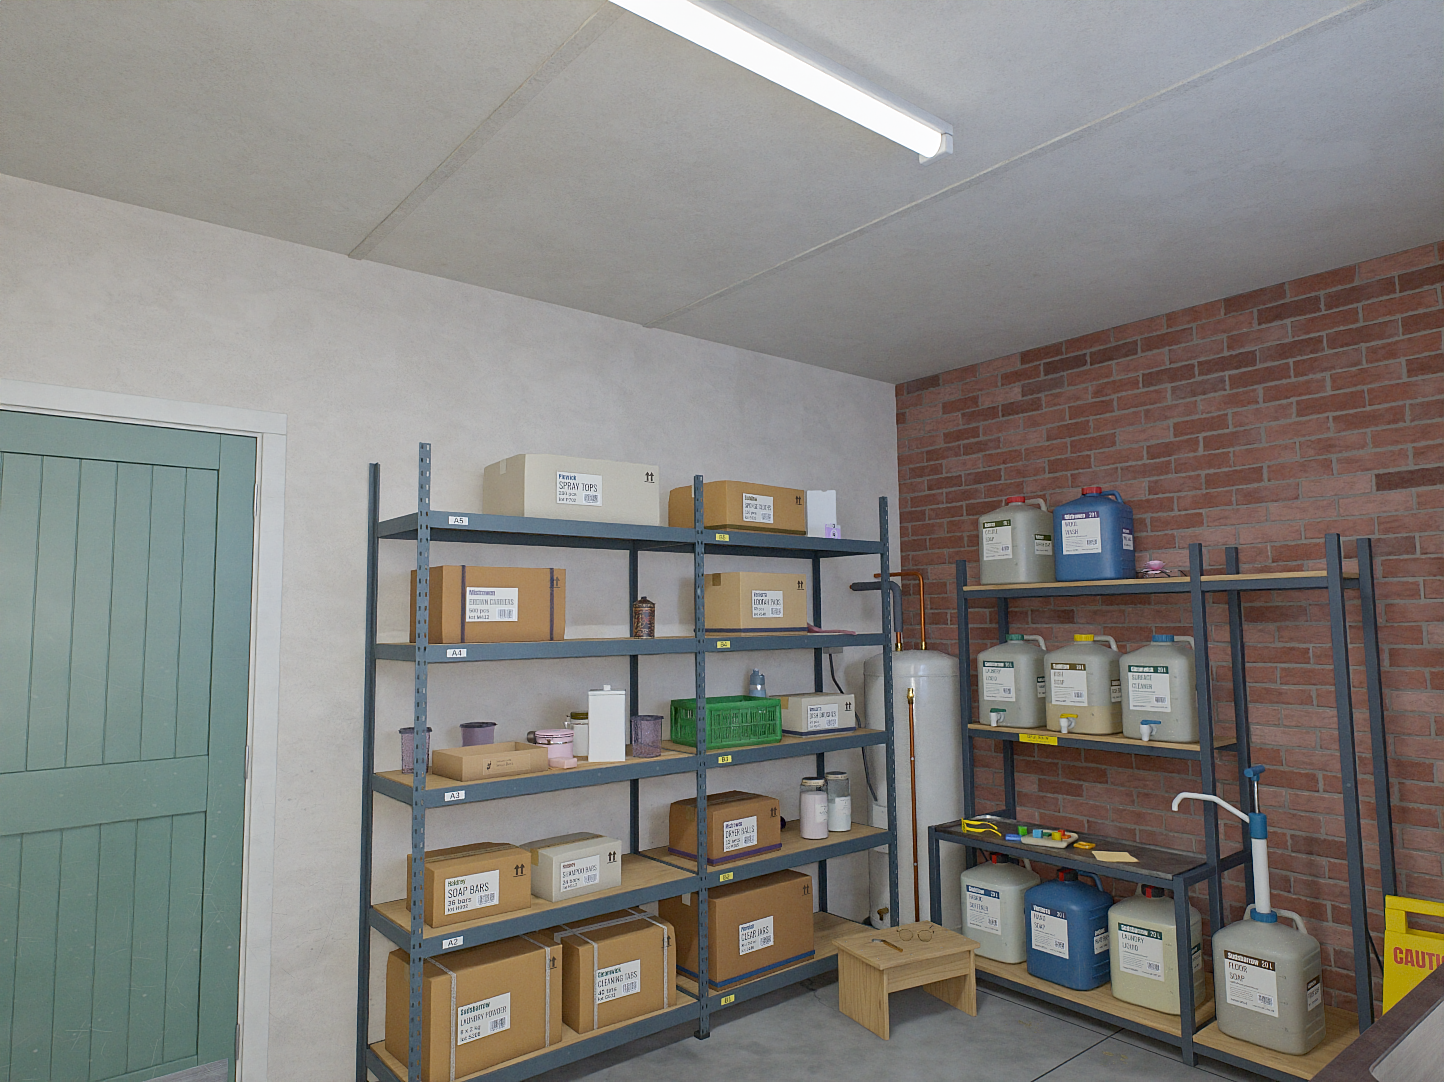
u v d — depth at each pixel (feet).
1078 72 6.872
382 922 9.273
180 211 8.998
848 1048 10.265
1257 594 11.305
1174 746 10.863
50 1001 8.021
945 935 11.415
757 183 8.558
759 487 11.900
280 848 9.236
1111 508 11.819
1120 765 12.537
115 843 8.404
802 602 12.384
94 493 8.505
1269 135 7.806
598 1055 10.167
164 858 8.636
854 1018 10.975
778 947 11.444
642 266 10.523
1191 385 12.040
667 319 12.297
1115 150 8.028
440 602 9.211
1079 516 12.031
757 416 13.827
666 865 11.131
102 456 8.537
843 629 14.661
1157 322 12.423
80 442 8.437
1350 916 10.396
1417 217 9.456
